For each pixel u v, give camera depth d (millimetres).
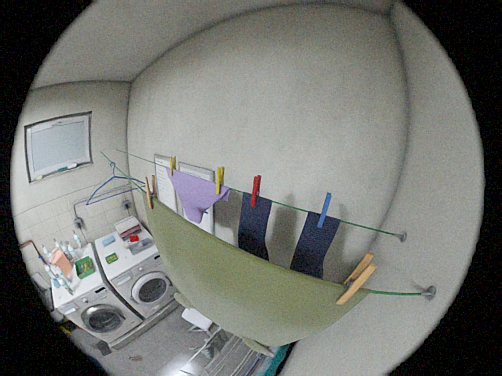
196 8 252
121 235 913
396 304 94
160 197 863
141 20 216
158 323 888
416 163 171
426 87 84
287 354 377
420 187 150
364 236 334
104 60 367
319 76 299
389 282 155
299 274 136
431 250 75
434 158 105
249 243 368
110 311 438
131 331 567
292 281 139
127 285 686
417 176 165
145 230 1175
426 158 133
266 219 337
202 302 289
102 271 645
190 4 220
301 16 236
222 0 225
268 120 410
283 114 383
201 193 428
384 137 254
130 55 462
